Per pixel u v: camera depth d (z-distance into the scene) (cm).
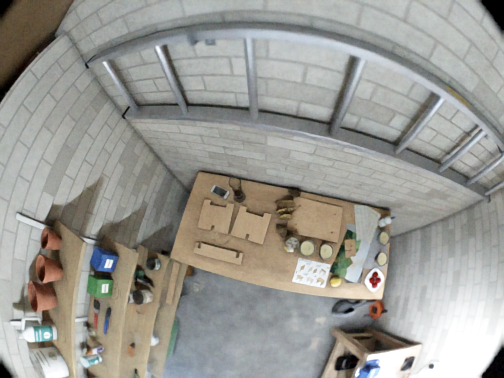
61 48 32.7
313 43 30.7
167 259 115.6
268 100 61.1
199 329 159.8
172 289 140.0
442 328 50.7
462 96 23.9
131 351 86.6
